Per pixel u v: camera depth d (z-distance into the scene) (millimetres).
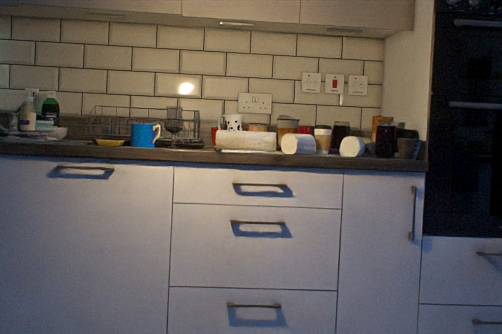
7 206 2279
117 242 2316
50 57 2853
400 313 2413
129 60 2884
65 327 2311
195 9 2520
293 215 2366
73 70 2864
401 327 2415
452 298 2428
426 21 2462
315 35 2951
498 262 2438
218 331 2358
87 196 2301
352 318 2398
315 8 2560
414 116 2546
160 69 2896
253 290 2363
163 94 2902
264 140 2539
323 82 2963
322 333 2390
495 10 2401
